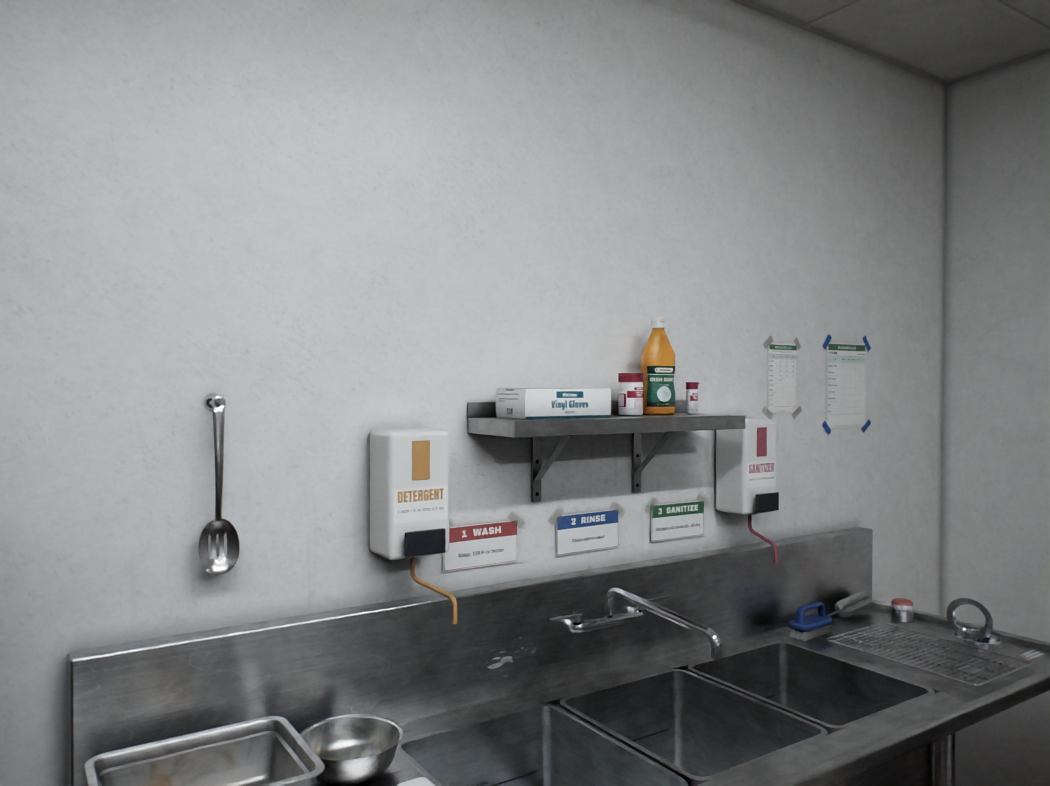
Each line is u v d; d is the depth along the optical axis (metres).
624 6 2.044
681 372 2.173
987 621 2.117
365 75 1.658
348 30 1.637
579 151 1.970
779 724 1.730
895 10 2.323
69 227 1.365
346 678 1.596
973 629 2.155
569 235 1.956
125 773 1.303
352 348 1.650
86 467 1.384
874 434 2.672
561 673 1.893
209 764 1.373
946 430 2.893
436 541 1.609
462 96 1.786
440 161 1.757
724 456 2.209
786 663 2.195
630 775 1.537
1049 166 2.605
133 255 1.421
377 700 1.633
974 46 2.566
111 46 1.397
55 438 1.358
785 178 2.402
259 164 1.541
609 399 1.820
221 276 1.505
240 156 1.521
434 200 1.751
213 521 1.462
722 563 2.194
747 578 2.251
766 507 2.164
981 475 2.790
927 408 2.848
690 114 2.179
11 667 1.327
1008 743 2.719
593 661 1.946
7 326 1.318
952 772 1.797
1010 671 1.977
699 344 2.209
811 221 2.473
